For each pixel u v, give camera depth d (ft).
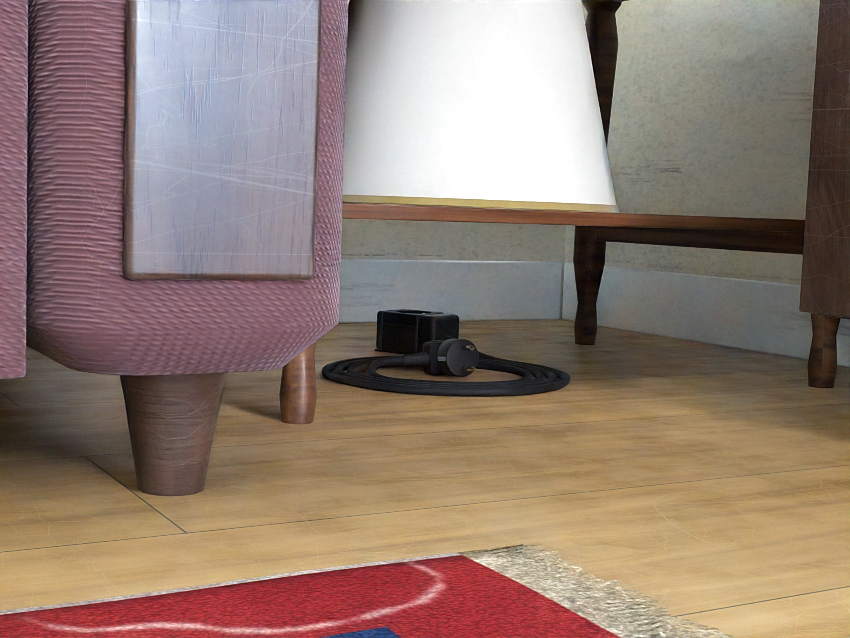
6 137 1.900
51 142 1.918
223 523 2.002
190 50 1.908
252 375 3.695
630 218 3.525
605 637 1.477
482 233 5.751
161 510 2.070
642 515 2.158
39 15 1.916
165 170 1.908
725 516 2.173
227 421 2.918
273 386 3.493
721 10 5.038
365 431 2.856
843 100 2.829
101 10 1.878
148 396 2.127
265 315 2.036
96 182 1.902
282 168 2.003
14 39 1.891
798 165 4.692
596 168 3.574
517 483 2.373
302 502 2.161
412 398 3.369
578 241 4.843
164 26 1.884
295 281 2.060
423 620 1.514
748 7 4.906
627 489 2.357
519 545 1.872
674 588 1.743
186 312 1.968
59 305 1.932
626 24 5.565
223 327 2.002
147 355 1.991
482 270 5.736
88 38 1.881
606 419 3.145
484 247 5.764
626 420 3.141
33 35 1.934
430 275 5.601
